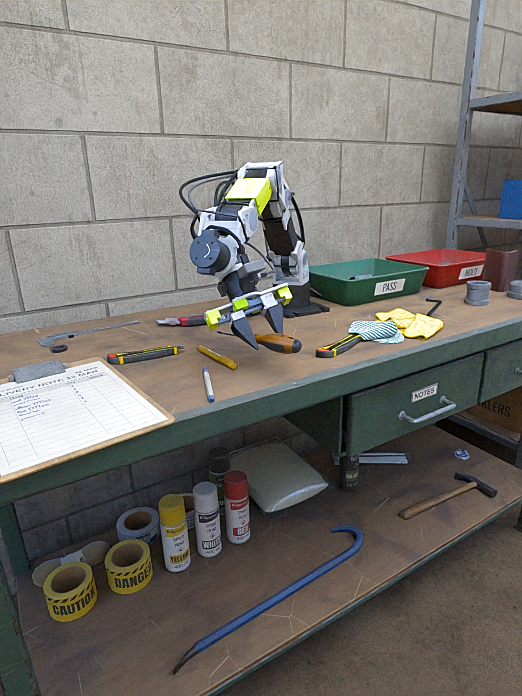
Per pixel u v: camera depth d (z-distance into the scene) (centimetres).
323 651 114.2
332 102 141.5
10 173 102.8
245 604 105.1
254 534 126.3
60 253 113.0
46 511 130.2
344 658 112.3
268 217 97.2
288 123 135.6
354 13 136.7
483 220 160.2
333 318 108.7
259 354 86.7
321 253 156.1
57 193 108.9
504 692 103.5
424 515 131.8
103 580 112.5
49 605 101.3
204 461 155.0
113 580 107.6
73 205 111.5
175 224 126.3
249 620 100.5
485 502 136.3
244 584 110.4
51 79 101.7
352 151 150.8
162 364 83.0
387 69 148.9
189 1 112.0
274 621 100.8
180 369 80.5
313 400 75.1
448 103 167.4
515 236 214.0
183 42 114.0
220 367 80.9
